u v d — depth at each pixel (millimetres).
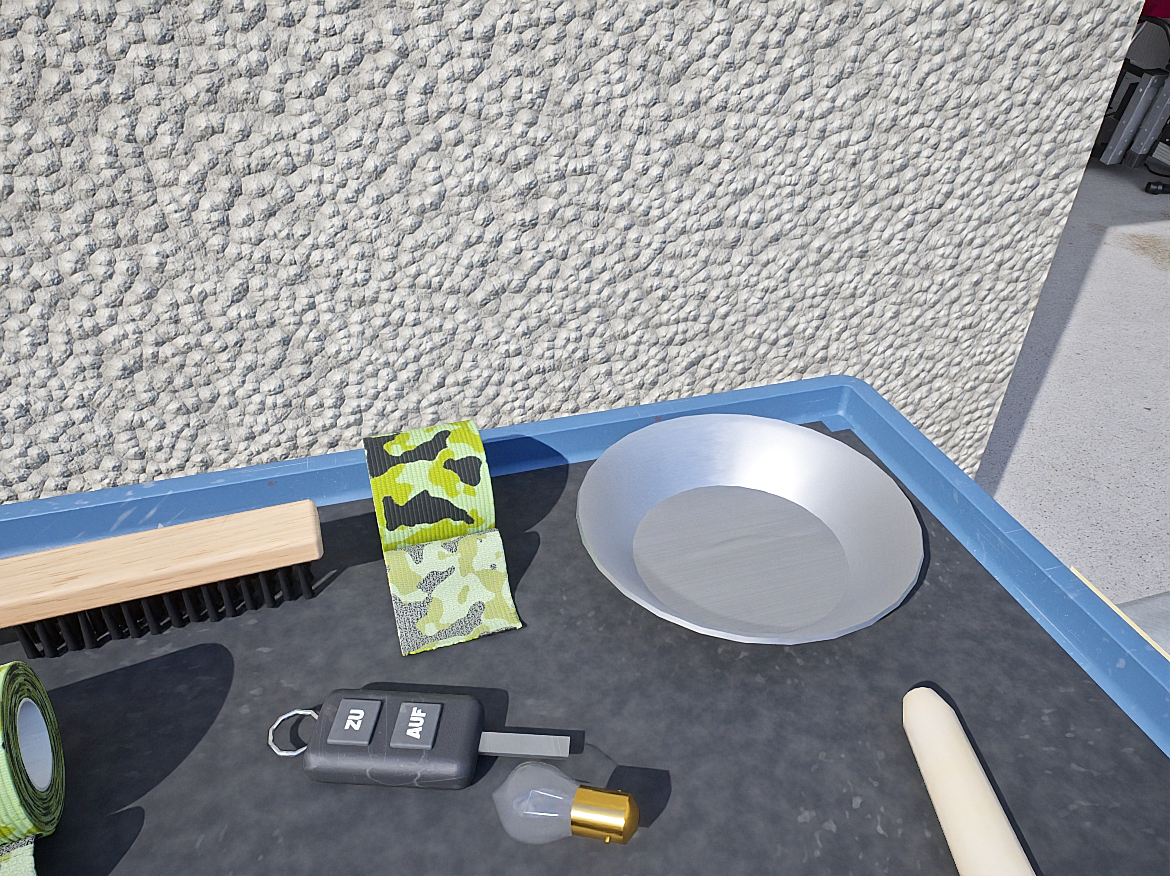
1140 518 1637
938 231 517
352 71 370
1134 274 2605
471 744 288
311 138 381
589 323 480
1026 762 300
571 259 454
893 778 294
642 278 473
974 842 258
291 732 306
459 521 361
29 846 246
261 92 364
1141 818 283
